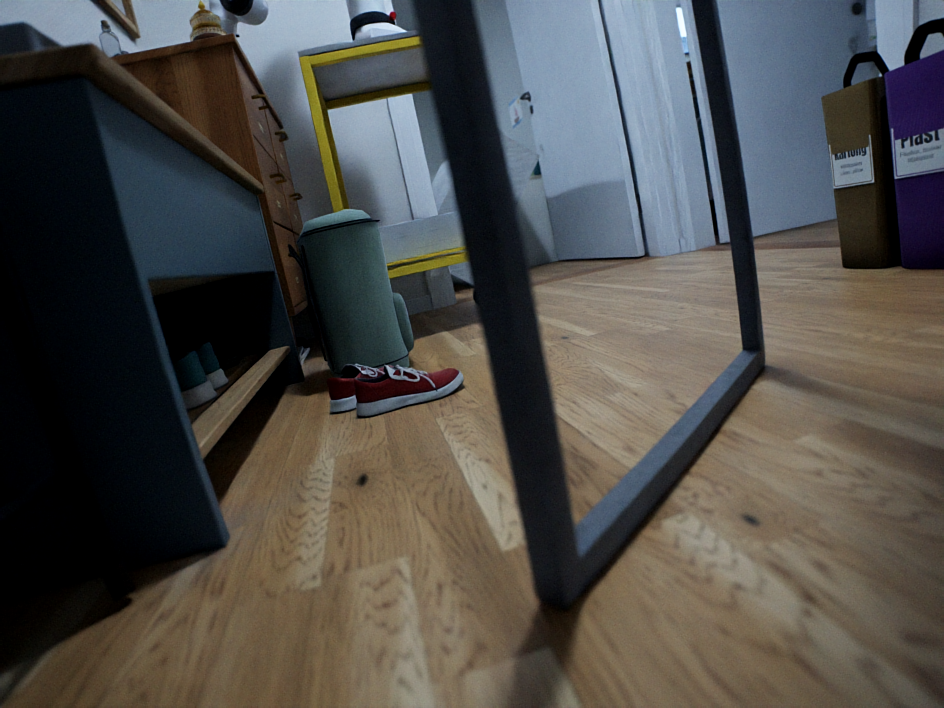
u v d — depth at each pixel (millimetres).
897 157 961
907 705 202
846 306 832
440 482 532
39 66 386
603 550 337
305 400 1020
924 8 1124
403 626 325
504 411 293
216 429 574
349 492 552
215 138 1149
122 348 435
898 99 931
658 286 1480
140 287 431
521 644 289
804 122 2220
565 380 786
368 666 295
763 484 389
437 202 2826
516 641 292
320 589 384
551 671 264
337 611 353
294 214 1734
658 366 750
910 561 274
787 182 2247
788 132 2212
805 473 388
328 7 1882
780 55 2150
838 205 1123
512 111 4040
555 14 2509
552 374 833
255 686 293
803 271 1231
